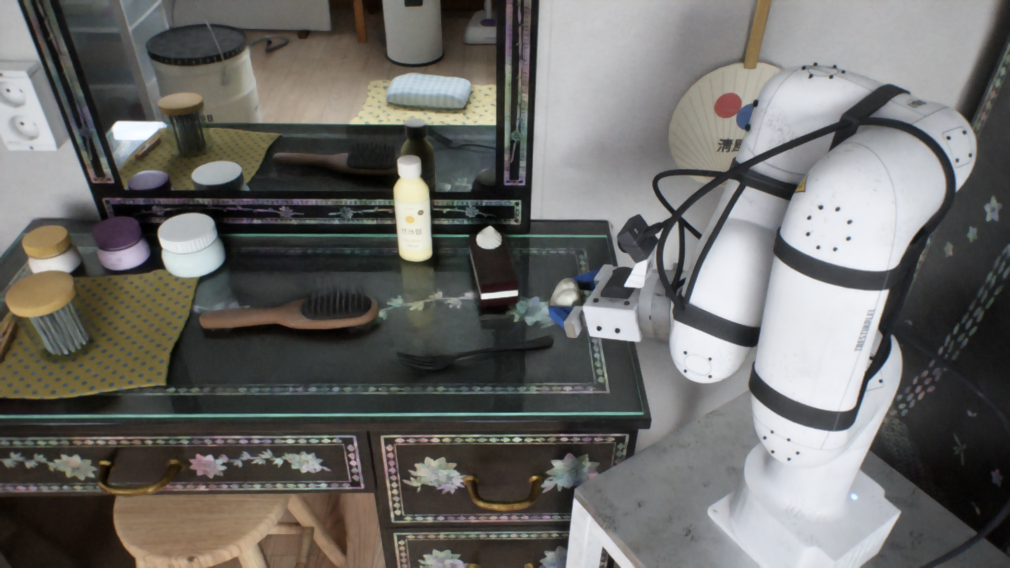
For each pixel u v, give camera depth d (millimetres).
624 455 955
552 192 1212
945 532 834
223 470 953
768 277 632
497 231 1094
